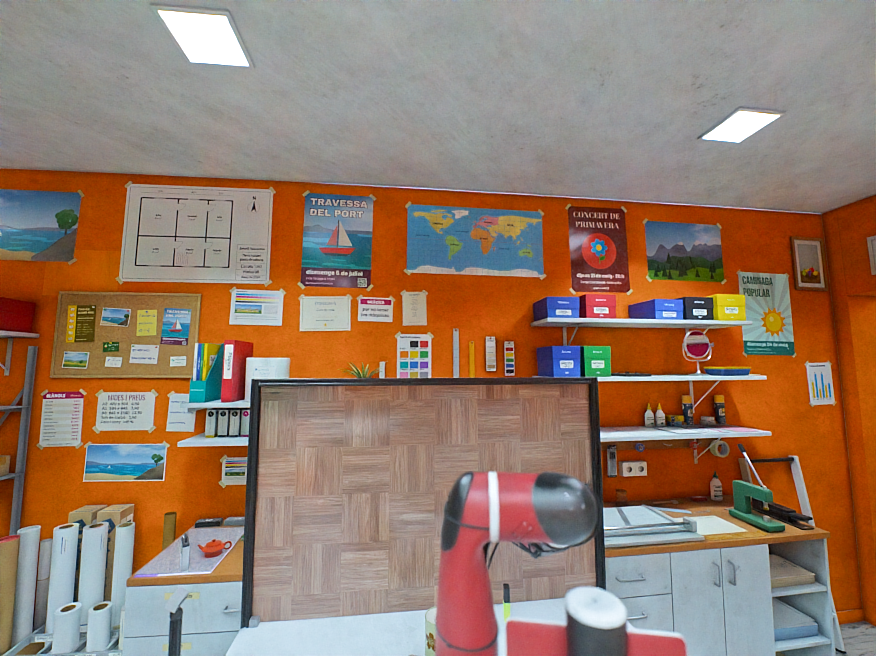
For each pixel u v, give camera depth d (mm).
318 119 1742
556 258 2494
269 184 2314
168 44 1319
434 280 2376
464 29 1270
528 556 1538
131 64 1405
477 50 1357
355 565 1450
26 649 1706
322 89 1550
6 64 1388
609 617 497
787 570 1941
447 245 2410
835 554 2514
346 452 1492
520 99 1611
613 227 2570
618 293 2522
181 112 1682
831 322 2710
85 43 1306
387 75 1476
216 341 2177
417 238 2390
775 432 2556
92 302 2108
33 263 2099
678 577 1749
